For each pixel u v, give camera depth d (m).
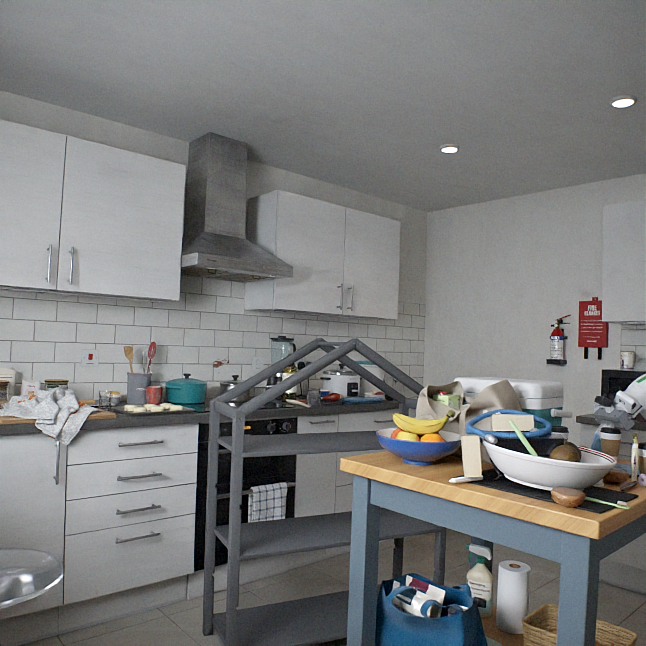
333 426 3.184
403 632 1.714
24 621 2.156
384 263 3.842
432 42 2.050
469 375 4.300
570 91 2.380
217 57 2.222
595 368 3.580
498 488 1.399
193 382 2.942
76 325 2.794
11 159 2.299
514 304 4.042
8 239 2.296
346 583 2.898
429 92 2.467
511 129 2.838
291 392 3.238
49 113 2.703
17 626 2.138
